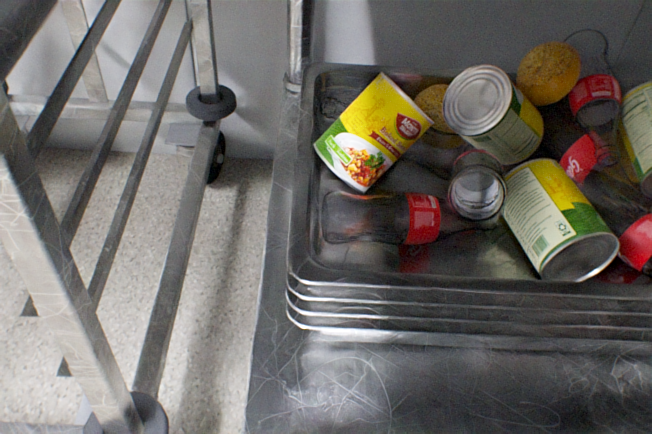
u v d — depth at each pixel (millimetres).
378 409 542
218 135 936
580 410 551
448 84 694
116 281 892
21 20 397
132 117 938
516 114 594
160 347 644
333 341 588
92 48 464
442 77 689
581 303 501
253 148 1077
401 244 588
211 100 910
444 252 584
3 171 299
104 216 980
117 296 874
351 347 584
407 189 643
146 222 976
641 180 601
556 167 573
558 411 550
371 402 546
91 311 423
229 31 906
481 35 902
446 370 573
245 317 860
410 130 577
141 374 621
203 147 874
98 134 1061
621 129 638
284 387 552
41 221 337
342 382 558
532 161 575
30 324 834
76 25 836
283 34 908
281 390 549
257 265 927
